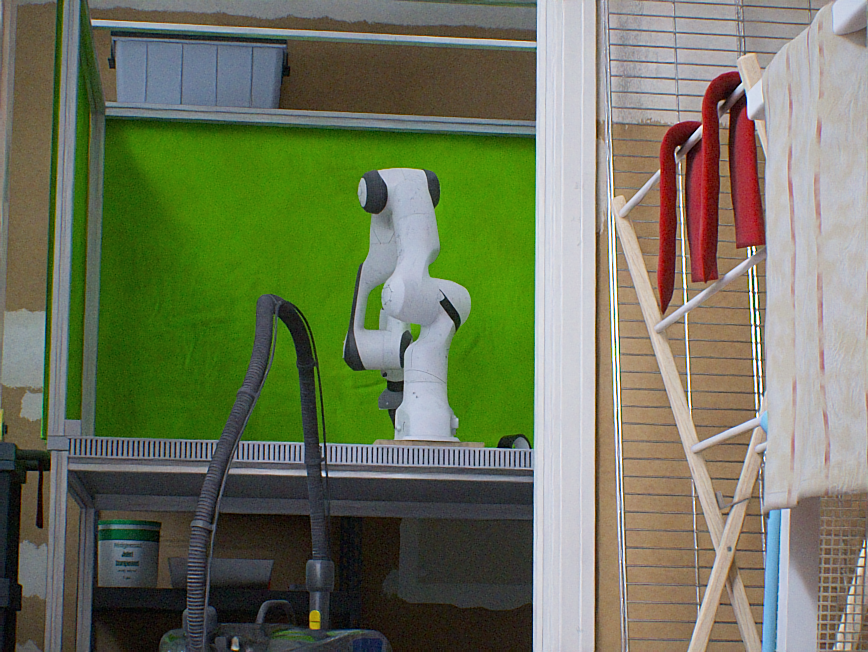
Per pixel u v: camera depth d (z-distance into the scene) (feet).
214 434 20.468
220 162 20.819
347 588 22.388
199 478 18.228
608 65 11.001
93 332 20.281
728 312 11.255
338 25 23.225
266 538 22.393
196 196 20.755
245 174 20.807
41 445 22.234
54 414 16.054
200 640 11.189
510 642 22.562
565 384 11.047
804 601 6.720
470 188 21.065
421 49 23.304
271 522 22.421
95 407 20.312
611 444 11.083
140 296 20.528
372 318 20.777
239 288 20.649
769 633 6.998
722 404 11.184
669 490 11.089
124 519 20.816
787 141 6.538
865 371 5.964
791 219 6.513
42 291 22.448
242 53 21.621
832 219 6.098
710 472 11.128
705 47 11.434
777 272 6.571
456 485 18.495
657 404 11.142
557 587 10.916
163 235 20.636
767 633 7.002
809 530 6.746
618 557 10.341
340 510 20.290
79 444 15.934
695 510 10.362
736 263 11.296
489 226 21.048
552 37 11.337
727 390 11.198
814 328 6.148
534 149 21.198
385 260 17.713
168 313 20.543
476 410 20.793
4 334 22.340
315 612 13.135
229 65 21.599
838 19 6.091
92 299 20.351
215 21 23.063
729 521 9.808
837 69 6.125
